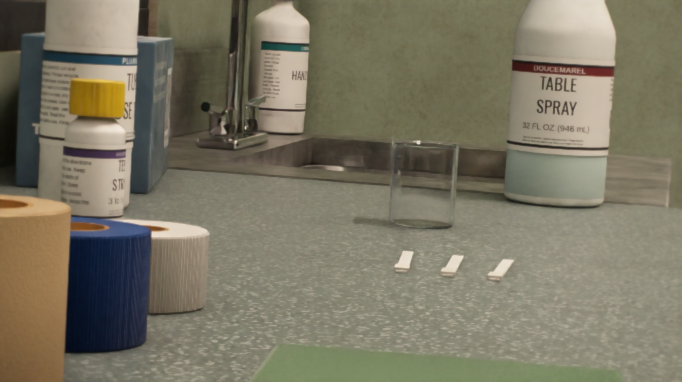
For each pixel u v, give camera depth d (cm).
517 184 150.8
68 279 74.8
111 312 75.7
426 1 269.4
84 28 124.3
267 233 120.0
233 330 82.9
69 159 110.2
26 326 65.6
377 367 67.3
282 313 88.4
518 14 267.0
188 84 207.0
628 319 93.1
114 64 125.2
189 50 206.6
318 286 97.9
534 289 101.7
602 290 103.0
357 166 216.5
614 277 108.8
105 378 70.6
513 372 67.9
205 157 178.0
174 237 85.8
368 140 217.4
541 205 150.2
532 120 149.3
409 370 67.1
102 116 109.8
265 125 217.7
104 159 109.9
